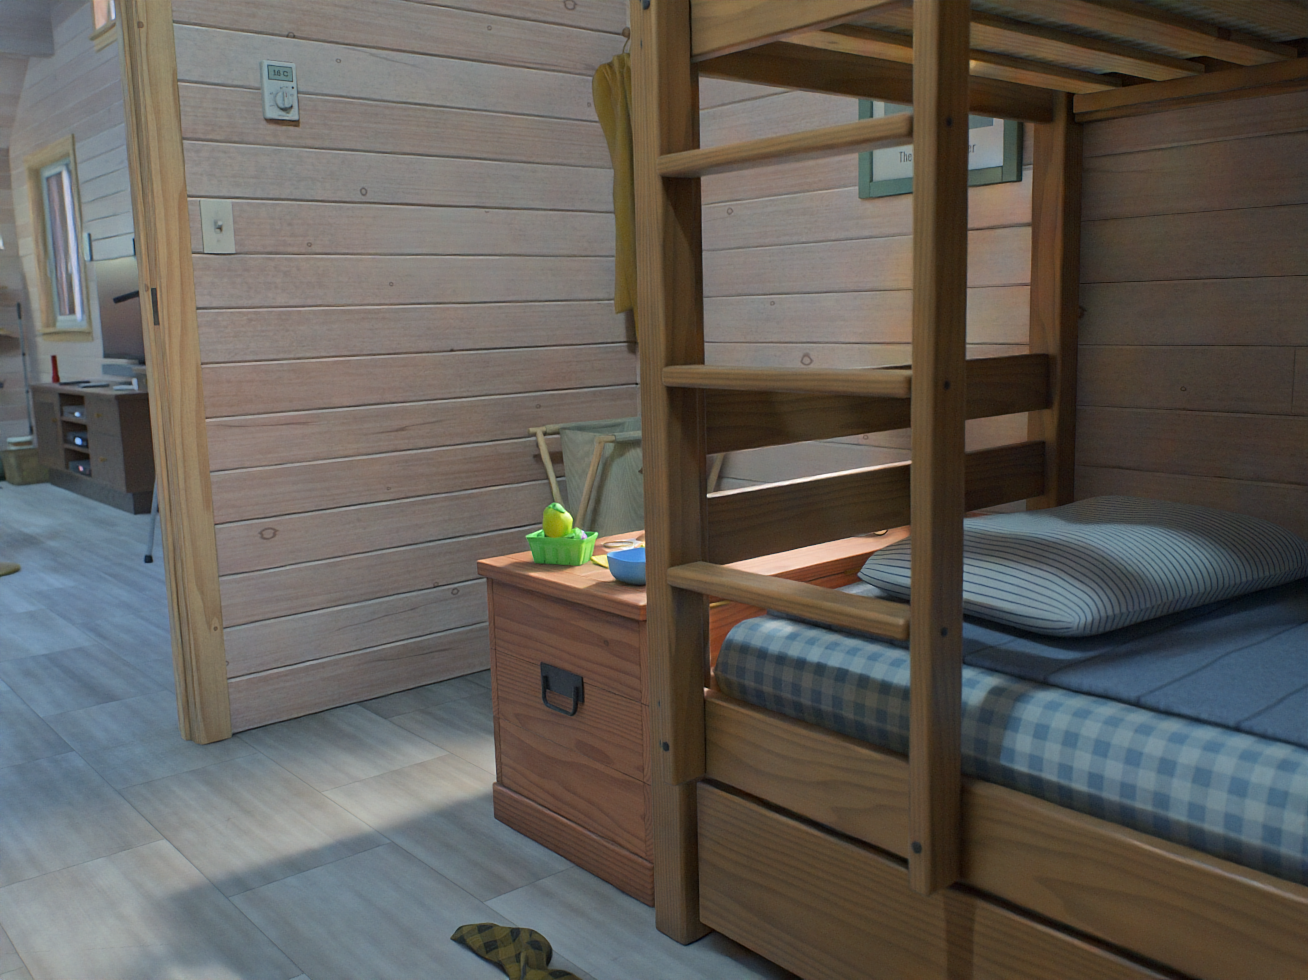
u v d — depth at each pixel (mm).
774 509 1836
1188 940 1160
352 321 2816
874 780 1450
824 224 2796
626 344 3362
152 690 3073
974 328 2514
